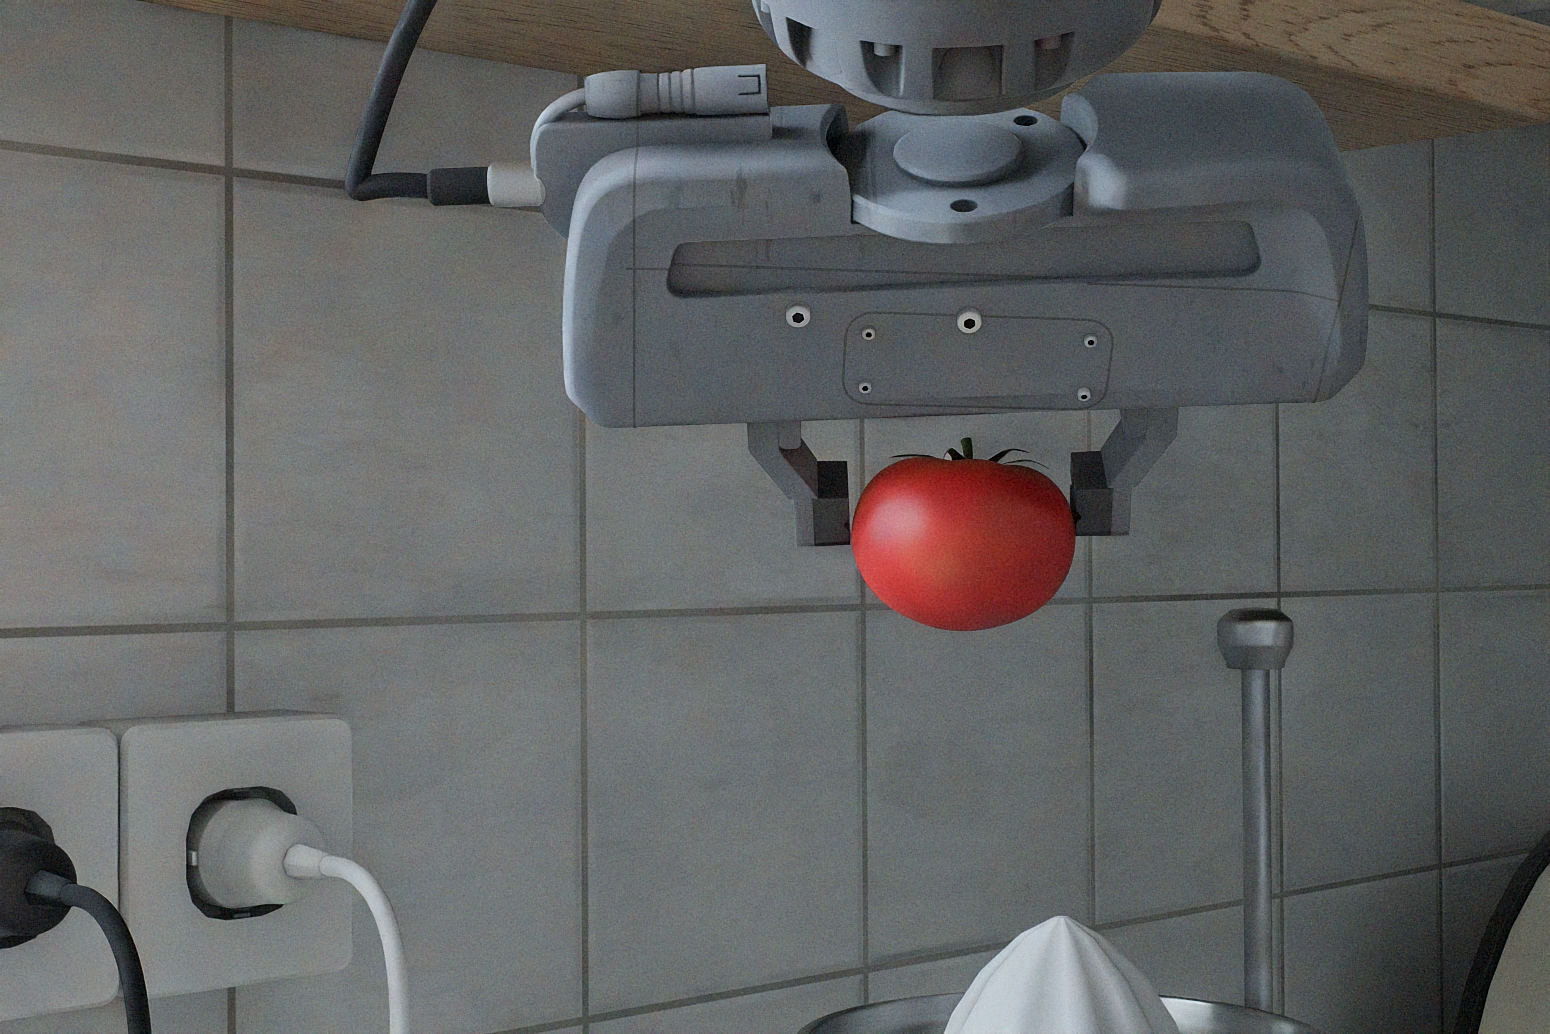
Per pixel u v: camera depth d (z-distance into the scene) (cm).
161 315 78.3
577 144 58.5
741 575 96.0
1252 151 56.8
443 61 86.3
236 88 80.4
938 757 103.9
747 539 96.3
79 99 76.4
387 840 84.1
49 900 67.1
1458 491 133.8
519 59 86.9
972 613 62.9
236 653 80.1
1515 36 98.8
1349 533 126.2
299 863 73.2
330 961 78.4
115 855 73.2
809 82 91.5
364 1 77.6
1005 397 61.0
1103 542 112.0
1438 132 103.5
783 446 62.9
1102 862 111.6
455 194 59.3
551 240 89.6
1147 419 62.3
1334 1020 124.6
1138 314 59.6
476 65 87.3
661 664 93.0
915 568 62.3
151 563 78.0
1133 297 59.3
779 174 57.5
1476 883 134.5
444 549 86.0
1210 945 117.2
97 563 76.6
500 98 88.0
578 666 90.2
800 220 58.1
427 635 85.4
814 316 59.7
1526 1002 113.3
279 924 77.1
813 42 54.2
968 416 105.6
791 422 62.4
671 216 58.1
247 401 80.5
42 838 72.2
